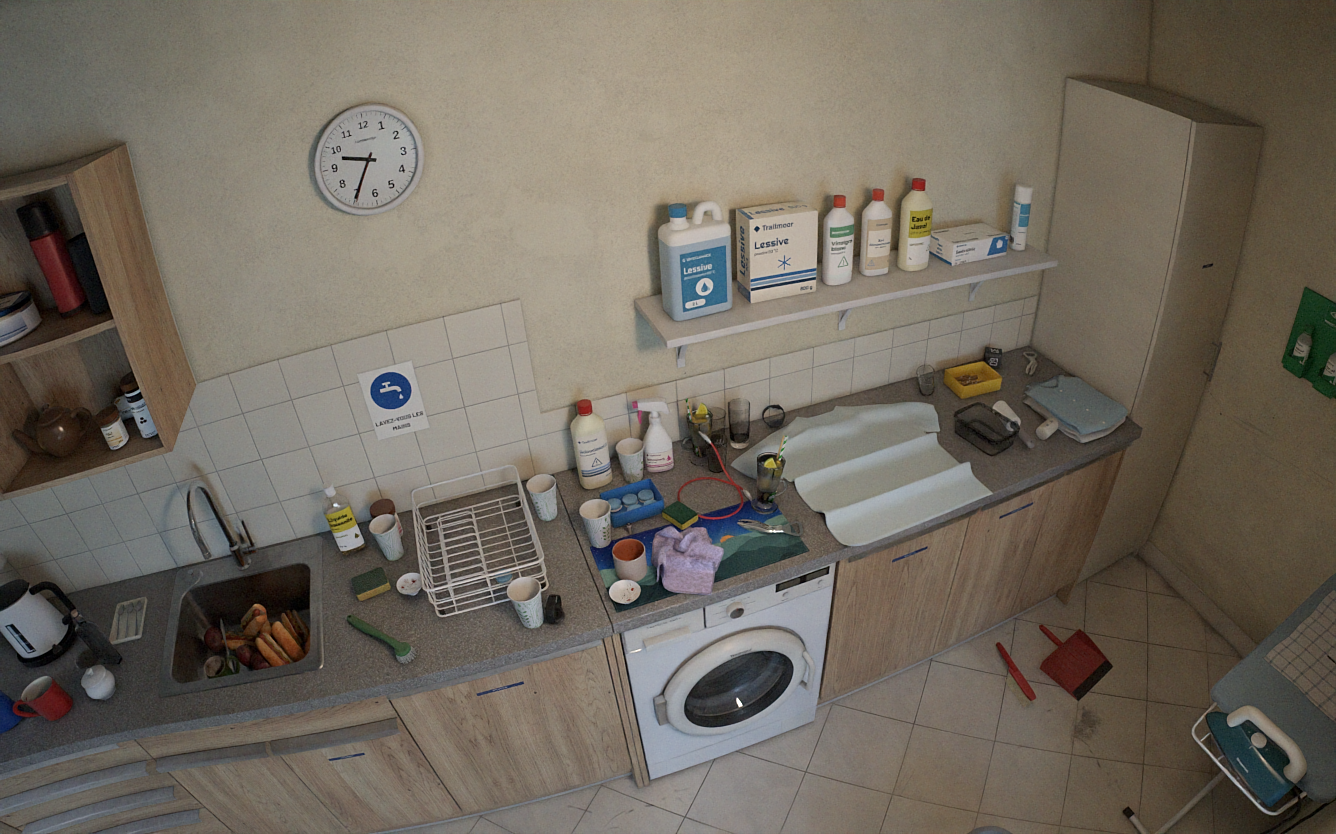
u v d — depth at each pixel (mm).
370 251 1627
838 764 2234
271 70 1307
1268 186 1869
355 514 1959
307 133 1422
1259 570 2210
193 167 1332
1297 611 1475
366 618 1675
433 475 1997
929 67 1914
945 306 2402
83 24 1063
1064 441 2152
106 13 1071
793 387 2321
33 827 1348
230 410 1656
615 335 2001
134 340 1209
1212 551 2456
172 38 1157
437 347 1814
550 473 2144
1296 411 1964
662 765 2179
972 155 2126
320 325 1664
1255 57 1748
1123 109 1911
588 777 2055
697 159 1825
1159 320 2029
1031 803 1998
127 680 1413
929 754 2227
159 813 1513
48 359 1326
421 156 1521
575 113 1650
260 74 1300
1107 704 2274
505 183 1675
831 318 2246
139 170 1267
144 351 1259
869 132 1960
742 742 2275
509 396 1965
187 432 1627
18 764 1210
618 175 1772
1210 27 1865
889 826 2014
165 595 1688
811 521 1930
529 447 2071
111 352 1405
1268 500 2142
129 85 1162
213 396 1617
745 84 1762
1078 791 1997
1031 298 2538
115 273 1137
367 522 1979
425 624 1665
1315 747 1155
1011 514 2153
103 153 1144
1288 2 1591
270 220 1484
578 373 2018
